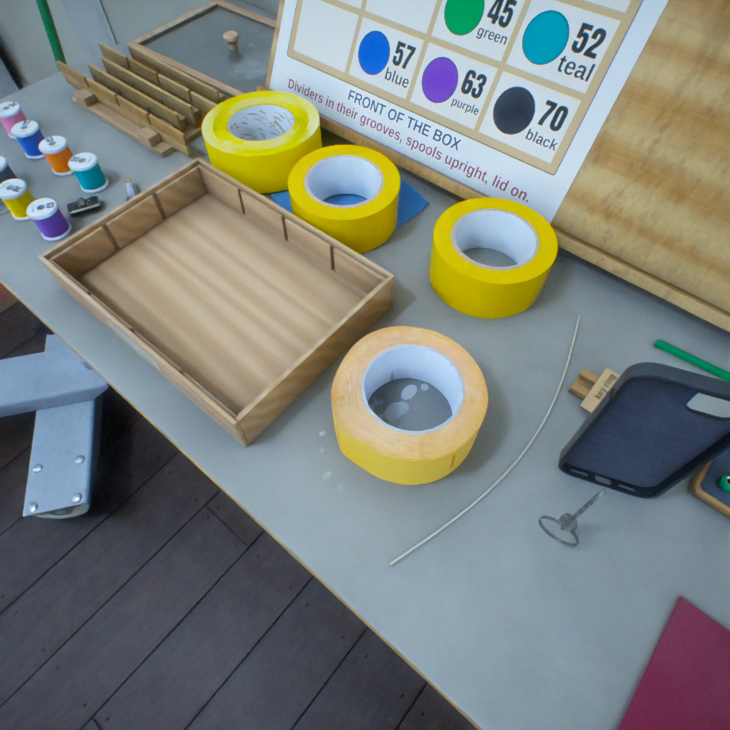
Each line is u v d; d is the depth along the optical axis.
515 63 0.510
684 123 0.449
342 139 0.663
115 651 1.018
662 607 0.361
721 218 0.455
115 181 0.623
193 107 0.672
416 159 0.602
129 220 0.542
